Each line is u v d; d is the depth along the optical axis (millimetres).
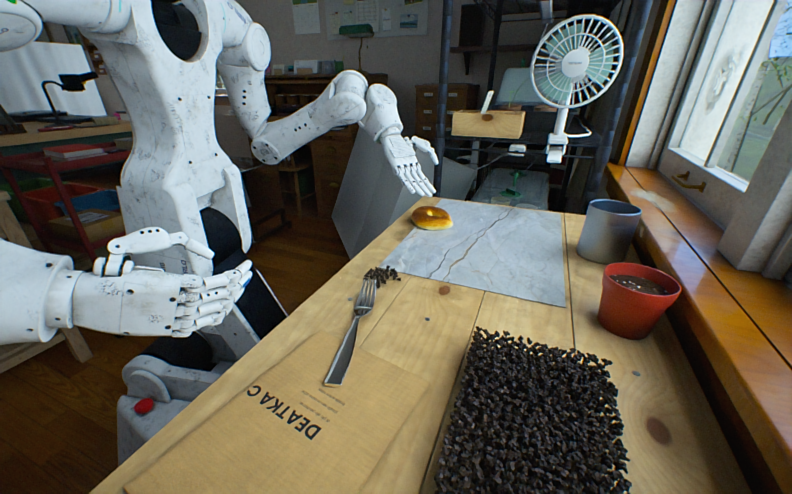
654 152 955
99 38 489
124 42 485
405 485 284
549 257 647
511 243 703
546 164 2418
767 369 298
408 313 495
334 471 291
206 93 627
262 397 359
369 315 492
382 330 461
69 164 1322
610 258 615
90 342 1598
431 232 756
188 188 617
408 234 751
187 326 370
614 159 1079
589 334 452
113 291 310
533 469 271
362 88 804
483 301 522
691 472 293
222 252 730
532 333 455
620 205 639
